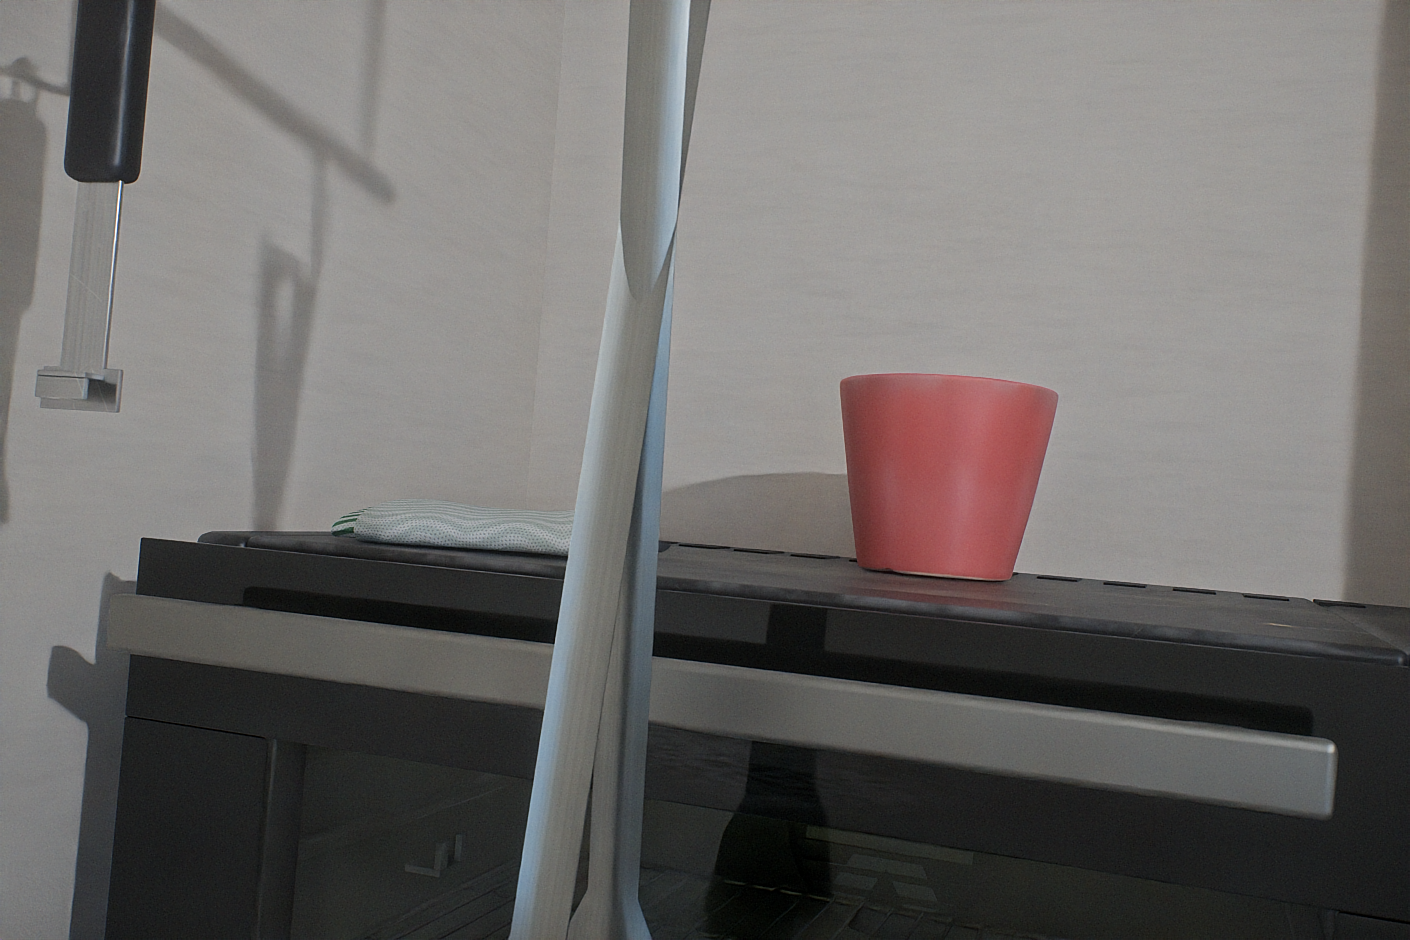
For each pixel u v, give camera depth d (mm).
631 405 368
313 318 734
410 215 816
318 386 742
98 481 598
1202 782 371
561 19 986
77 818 599
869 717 404
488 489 928
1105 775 380
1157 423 835
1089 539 846
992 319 873
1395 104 799
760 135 934
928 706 398
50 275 566
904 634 443
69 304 439
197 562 542
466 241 880
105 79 432
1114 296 848
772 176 929
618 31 975
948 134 889
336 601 519
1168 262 838
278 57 693
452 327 870
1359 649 425
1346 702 398
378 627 464
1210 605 599
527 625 491
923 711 398
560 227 983
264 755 527
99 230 437
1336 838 397
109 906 548
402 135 803
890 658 445
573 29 988
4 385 548
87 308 436
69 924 599
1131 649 419
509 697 445
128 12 432
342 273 756
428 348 844
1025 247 868
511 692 445
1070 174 861
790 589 491
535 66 953
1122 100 852
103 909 617
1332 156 809
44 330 565
